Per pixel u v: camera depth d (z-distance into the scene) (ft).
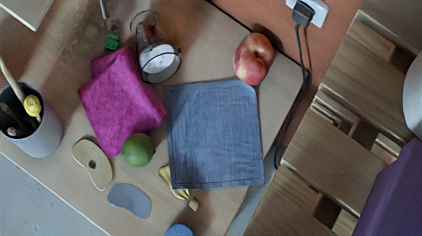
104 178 5.111
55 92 5.245
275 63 5.281
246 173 5.127
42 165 5.149
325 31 4.521
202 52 5.298
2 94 4.672
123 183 5.124
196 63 5.283
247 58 5.014
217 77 5.263
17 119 4.911
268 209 1.905
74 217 7.540
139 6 5.363
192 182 5.091
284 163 1.950
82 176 5.134
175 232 4.969
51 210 7.554
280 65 5.279
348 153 1.932
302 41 4.897
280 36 5.081
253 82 5.080
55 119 4.949
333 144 1.937
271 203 1.908
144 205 5.092
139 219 5.078
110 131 5.123
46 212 7.550
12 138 4.935
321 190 1.939
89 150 5.148
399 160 1.612
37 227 7.522
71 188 5.118
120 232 5.061
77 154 5.142
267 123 5.200
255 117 5.200
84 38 5.317
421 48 1.985
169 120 5.199
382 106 1.955
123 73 5.096
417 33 1.992
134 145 4.968
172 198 5.104
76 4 5.367
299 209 1.905
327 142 1.938
